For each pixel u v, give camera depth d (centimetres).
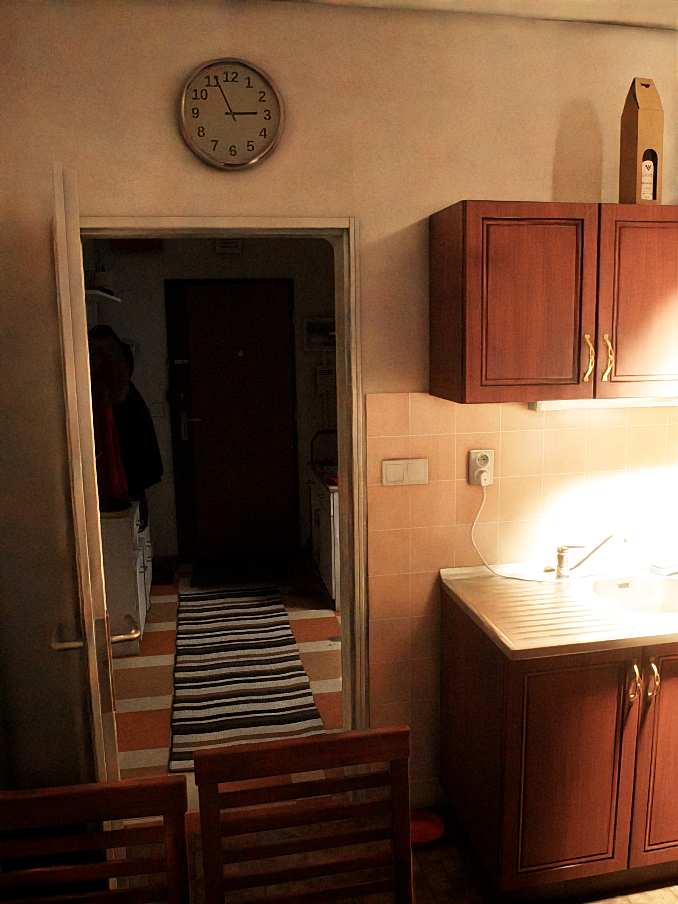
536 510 255.4
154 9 210.2
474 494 250.3
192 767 290.8
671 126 243.9
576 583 244.3
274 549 558.7
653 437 259.4
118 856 156.9
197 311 522.0
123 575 387.9
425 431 243.7
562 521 257.8
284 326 534.5
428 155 230.9
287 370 540.1
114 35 209.3
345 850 243.7
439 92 228.5
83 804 122.8
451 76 228.4
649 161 222.2
